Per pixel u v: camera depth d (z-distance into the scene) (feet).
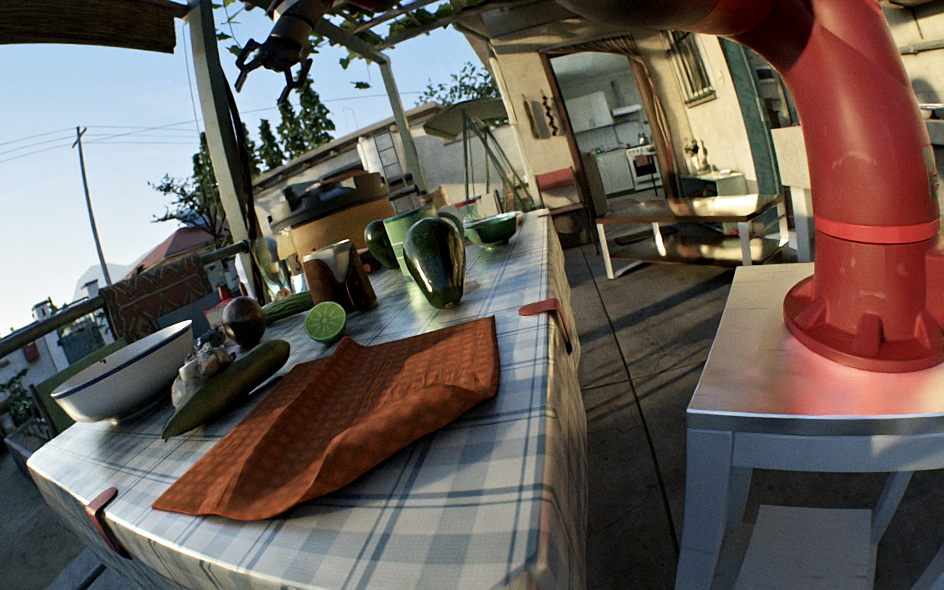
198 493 0.630
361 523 0.503
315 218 8.376
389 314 1.642
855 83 0.467
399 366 1.047
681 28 0.679
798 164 3.894
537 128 12.719
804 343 0.758
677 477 3.064
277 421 0.795
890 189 0.470
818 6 0.463
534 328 1.038
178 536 0.506
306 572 0.417
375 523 0.498
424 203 11.689
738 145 8.443
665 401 4.220
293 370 1.258
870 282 0.575
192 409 0.947
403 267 2.176
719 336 0.992
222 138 4.833
